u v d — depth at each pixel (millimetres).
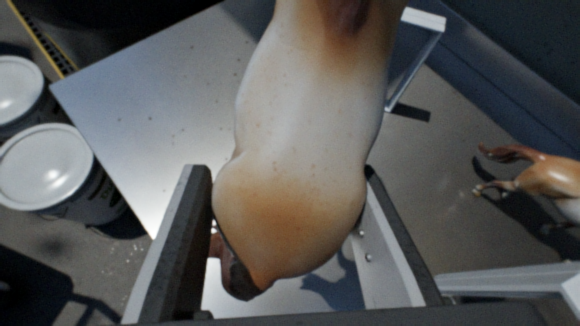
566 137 488
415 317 51
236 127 92
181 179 95
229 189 83
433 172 451
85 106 445
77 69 907
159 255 70
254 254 94
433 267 395
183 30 518
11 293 1008
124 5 656
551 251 418
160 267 67
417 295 66
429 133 478
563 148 488
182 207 84
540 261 411
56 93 450
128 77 471
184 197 88
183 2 725
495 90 525
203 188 94
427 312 52
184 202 86
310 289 372
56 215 995
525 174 353
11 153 952
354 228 107
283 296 366
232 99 471
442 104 503
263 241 89
